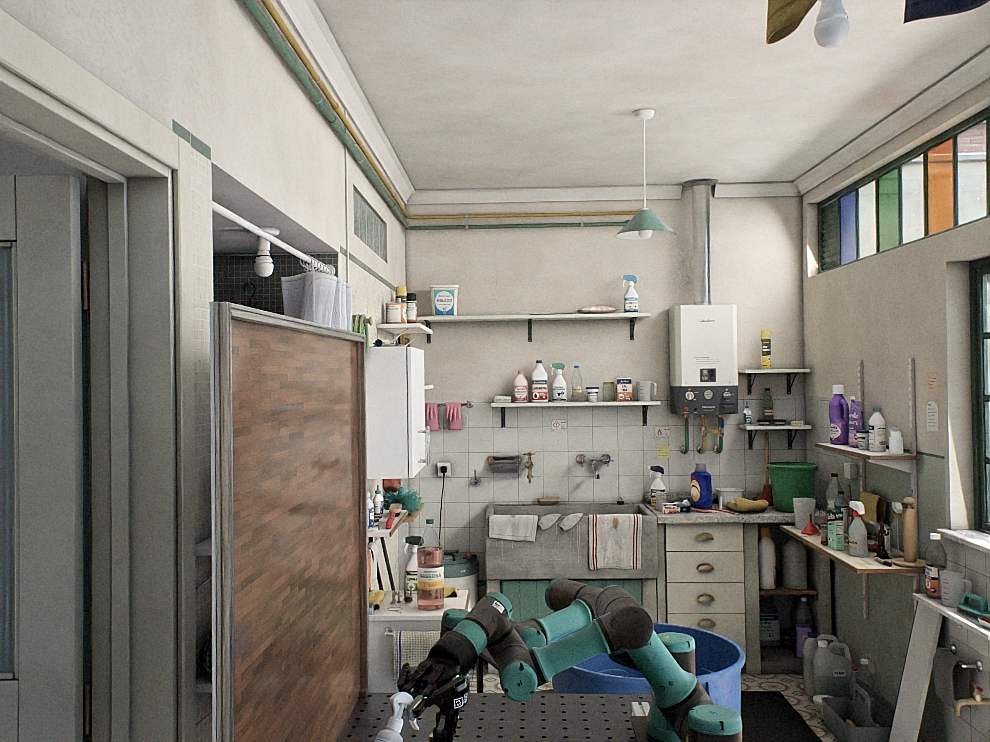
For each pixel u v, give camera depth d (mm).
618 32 3048
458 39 3088
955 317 3721
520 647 1649
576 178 5283
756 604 5067
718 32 3066
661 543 5086
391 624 3515
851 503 4083
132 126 1548
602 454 5554
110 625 1738
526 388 5469
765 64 3392
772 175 5296
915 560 3837
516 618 5084
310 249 3367
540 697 2375
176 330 1757
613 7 2842
